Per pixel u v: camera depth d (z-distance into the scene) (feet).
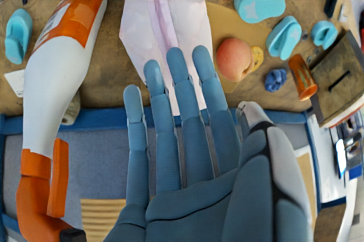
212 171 0.271
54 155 0.240
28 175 0.222
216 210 0.167
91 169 1.198
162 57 0.427
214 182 0.200
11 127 0.852
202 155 0.281
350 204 3.200
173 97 0.591
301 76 0.908
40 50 0.263
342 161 2.361
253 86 1.421
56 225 0.203
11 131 0.842
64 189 0.248
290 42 0.704
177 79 0.343
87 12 0.361
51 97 0.283
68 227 0.226
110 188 1.199
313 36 0.675
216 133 0.291
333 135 3.116
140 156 0.298
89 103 1.258
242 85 1.391
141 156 0.299
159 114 0.335
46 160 0.279
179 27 0.362
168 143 0.314
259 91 1.523
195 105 0.346
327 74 0.822
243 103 0.307
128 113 0.301
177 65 0.325
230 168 0.233
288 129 2.149
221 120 0.295
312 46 0.819
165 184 0.262
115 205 0.513
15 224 0.613
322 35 0.633
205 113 1.546
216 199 0.179
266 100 1.744
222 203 0.169
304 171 0.879
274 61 1.068
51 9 0.419
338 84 0.694
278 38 0.768
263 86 1.433
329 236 0.830
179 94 0.347
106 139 1.326
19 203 0.195
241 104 0.316
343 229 2.234
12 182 0.789
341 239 2.021
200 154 0.282
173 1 0.332
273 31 0.763
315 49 0.826
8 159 0.830
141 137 0.310
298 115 2.205
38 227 0.177
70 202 1.035
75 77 0.349
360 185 4.901
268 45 0.851
